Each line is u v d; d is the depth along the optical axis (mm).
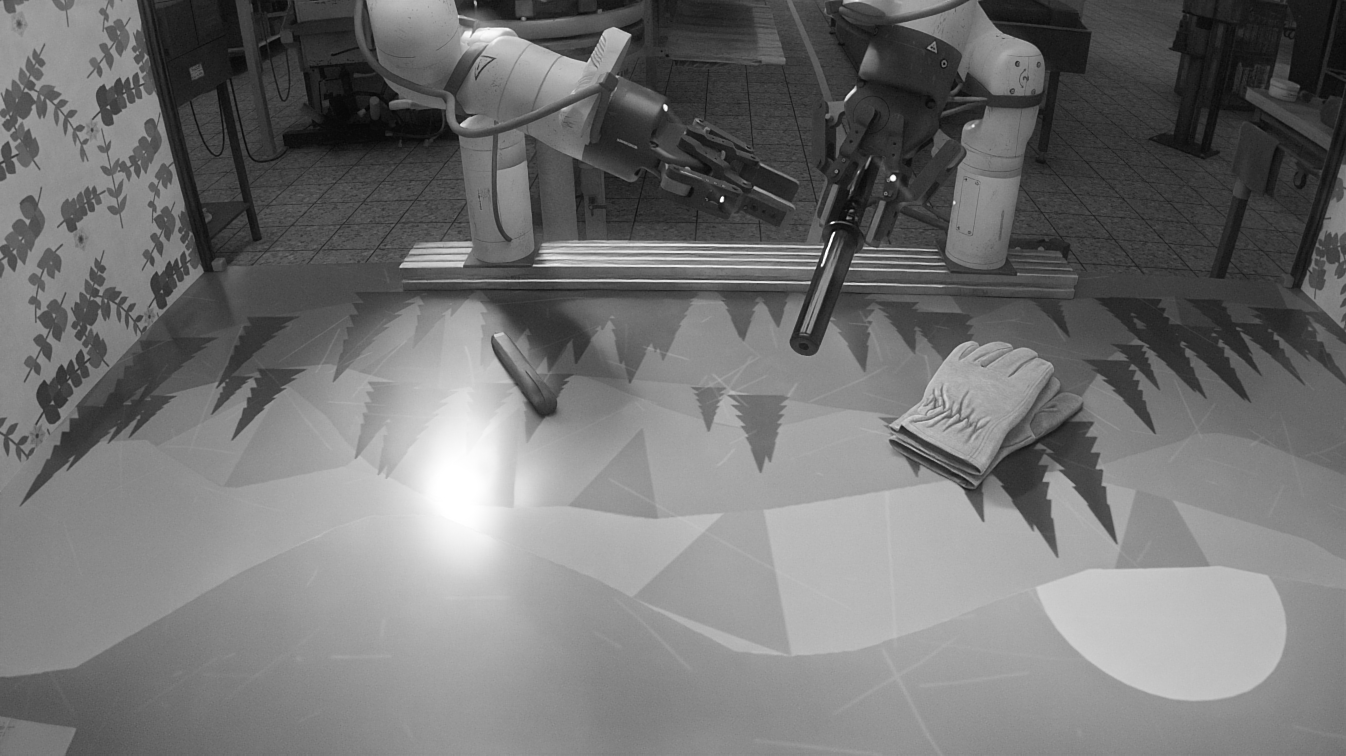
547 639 725
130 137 1122
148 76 1150
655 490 887
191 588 766
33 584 757
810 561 797
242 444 958
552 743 637
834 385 1039
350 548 817
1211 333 1132
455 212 3549
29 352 934
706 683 684
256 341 1156
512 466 922
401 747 631
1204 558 768
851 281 1230
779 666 697
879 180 3781
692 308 1203
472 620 743
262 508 865
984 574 773
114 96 1073
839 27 6030
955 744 623
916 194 646
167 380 1077
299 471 917
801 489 883
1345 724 586
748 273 1225
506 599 764
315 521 849
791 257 1242
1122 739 610
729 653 710
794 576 782
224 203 3316
